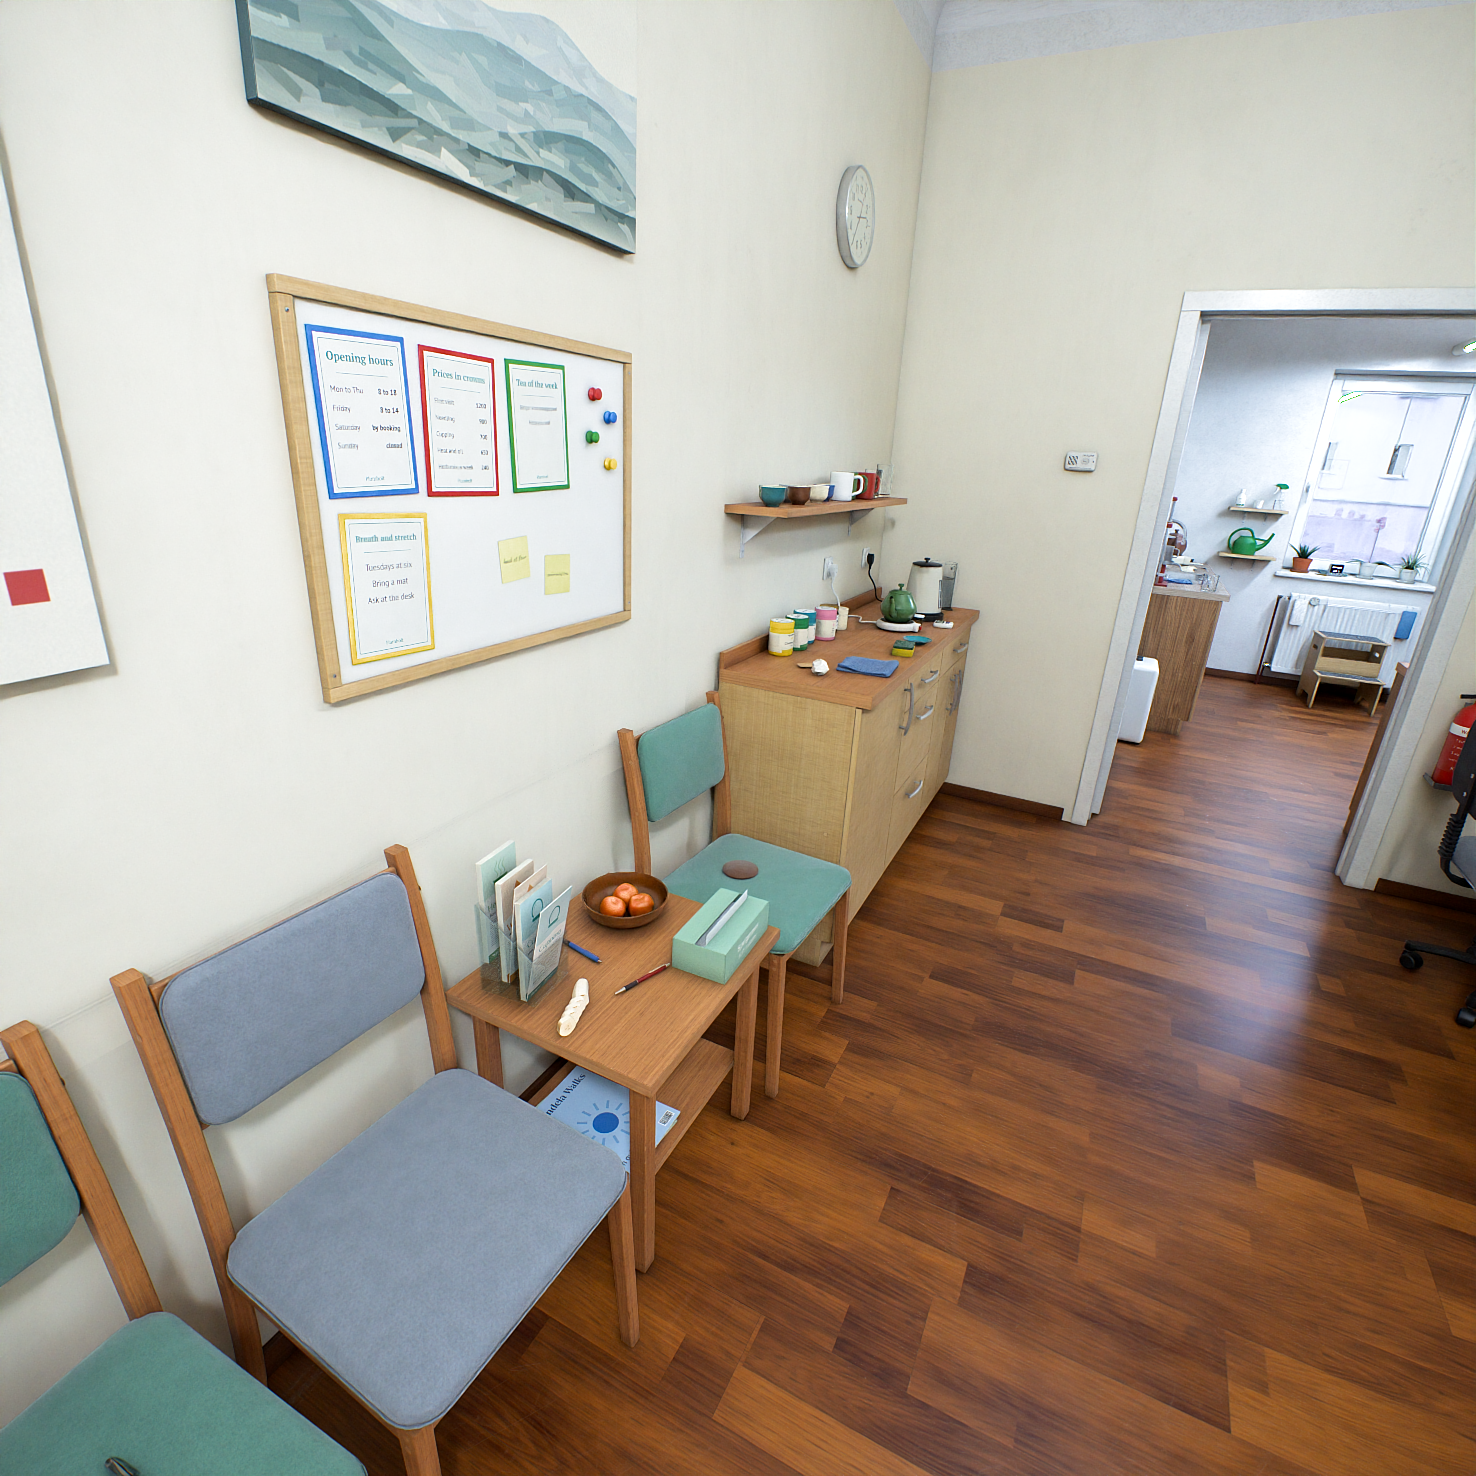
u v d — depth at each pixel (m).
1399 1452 1.216
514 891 1.335
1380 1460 1.205
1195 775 4.080
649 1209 1.415
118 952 0.938
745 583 2.314
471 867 1.487
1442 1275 1.508
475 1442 1.192
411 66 1.013
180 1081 0.958
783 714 2.185
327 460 1.042
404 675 1.228
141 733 0.914
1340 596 5.653
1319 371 5.327
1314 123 2.424
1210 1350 1.367
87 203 0.762
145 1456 0.789
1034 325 2.963
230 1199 1.146
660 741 1.881
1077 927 2.663
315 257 0.982
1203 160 2.582
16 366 0.721
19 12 0.682
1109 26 2.587
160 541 0.891
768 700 2.194
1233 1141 1.817
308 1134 1.257
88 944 0.905
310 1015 1.085
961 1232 1.574
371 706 1.206
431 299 1.151
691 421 1.867
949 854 3.125
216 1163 1.114
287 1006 1.053
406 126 1.026
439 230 1.137
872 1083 1.951
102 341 0.799
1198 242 2.657
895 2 2.441
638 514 1.748
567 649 1.618
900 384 3.253
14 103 0.695
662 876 2.213
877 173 2.589
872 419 3.039
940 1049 2.076
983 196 2.911
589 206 1.369
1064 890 2.896
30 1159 0.807
